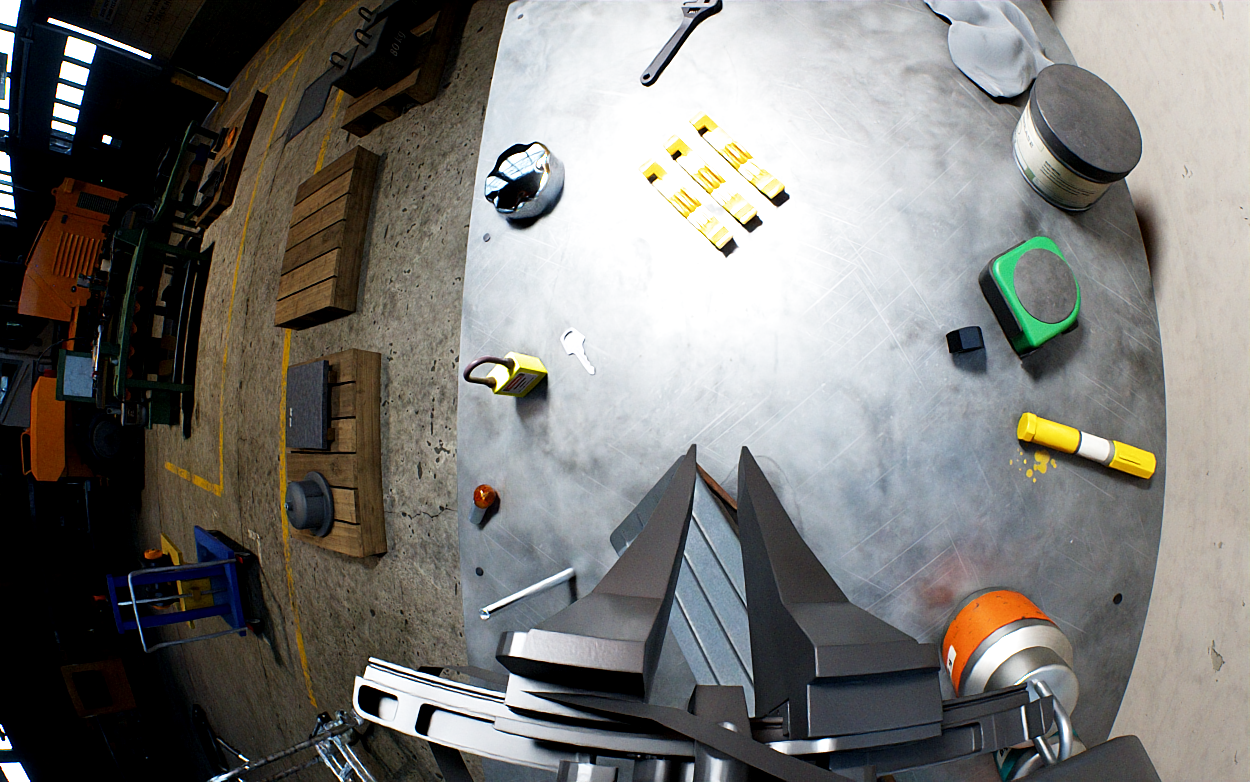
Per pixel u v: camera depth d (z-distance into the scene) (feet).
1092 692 0.736
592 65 1.530
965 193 1.026
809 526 1.149
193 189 10.103
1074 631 0.807
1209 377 0.611
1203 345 0.632
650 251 1.378
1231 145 0.336
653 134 1.405
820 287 1.181
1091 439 0.813
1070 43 0.914
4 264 6.104
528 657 0.249
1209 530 0.560
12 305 6.874
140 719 19.826
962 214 1.031
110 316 6.963
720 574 0.947
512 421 1.525
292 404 5.428
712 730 0.216
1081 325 0.881
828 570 1.118
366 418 5.357
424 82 5.547
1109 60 0.731
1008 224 0.975
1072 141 0.689
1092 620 0.786
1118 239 0.821
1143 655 0.732
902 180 1.100
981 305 1.006
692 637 0.916
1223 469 0.534
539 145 1.467
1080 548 0.838
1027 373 0.947
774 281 1.230
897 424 1.082
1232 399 0.508
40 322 9.442
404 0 5.080
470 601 1.555
